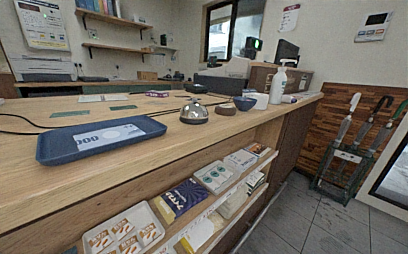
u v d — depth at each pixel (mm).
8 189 159
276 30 1495
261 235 974
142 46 2282
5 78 2418
